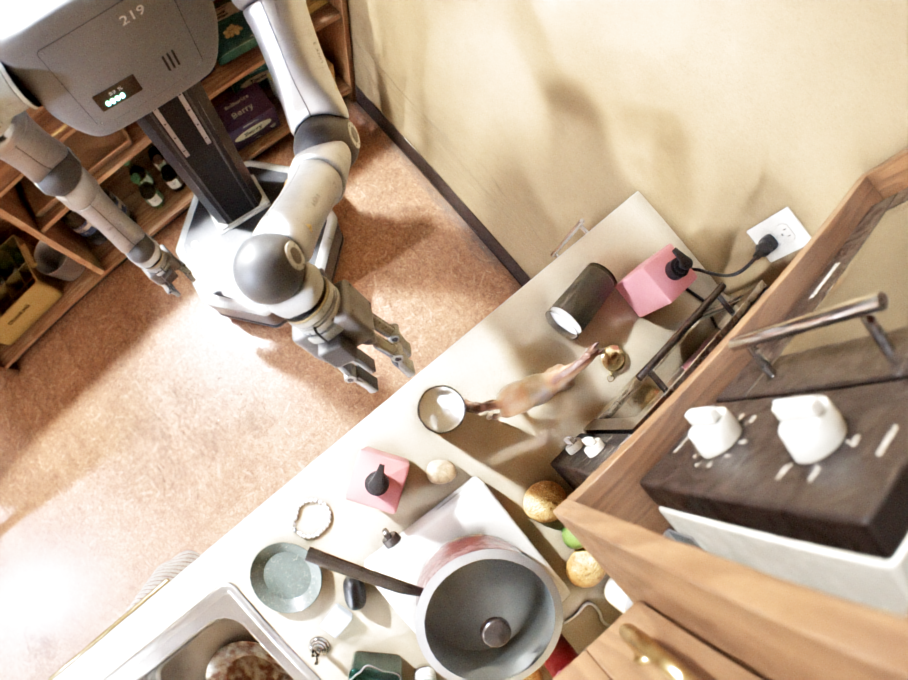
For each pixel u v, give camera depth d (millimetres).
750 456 335
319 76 686
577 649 868
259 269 490
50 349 1662
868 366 298
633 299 958
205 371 1729
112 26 529
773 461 306
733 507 313
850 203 555
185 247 1535
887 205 494
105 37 536
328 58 1824
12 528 1529
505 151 1361
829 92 557
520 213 1543
